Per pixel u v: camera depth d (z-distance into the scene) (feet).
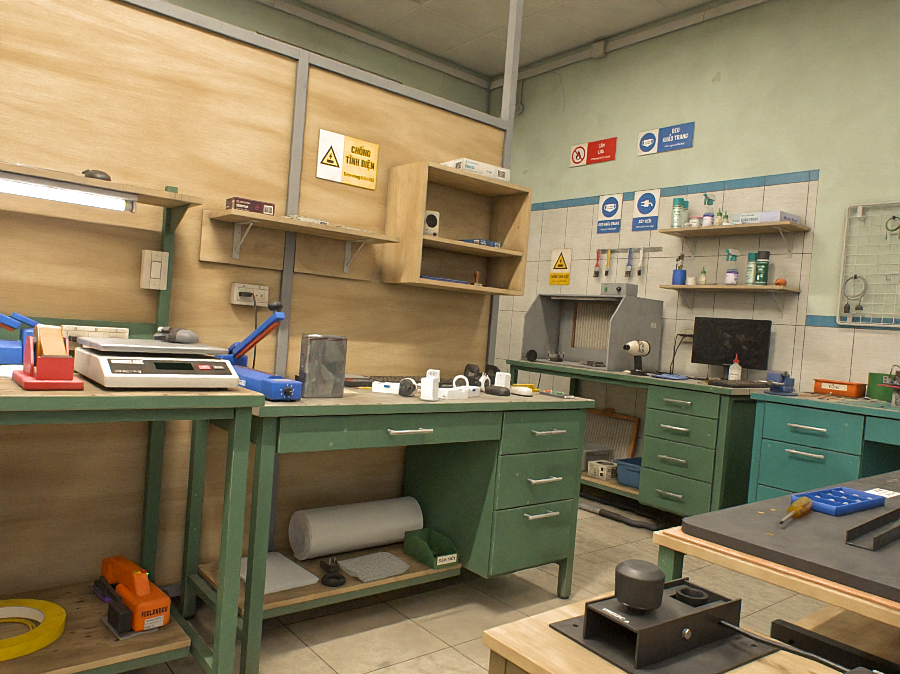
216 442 7.689
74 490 6.798
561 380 16.532
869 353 11.309
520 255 9.466
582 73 16.453
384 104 8.780
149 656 5.611
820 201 12.027
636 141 15.141
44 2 6.340
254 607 6.022
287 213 7.986
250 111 7.666
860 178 11.536
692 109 14.088
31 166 5.763
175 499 7.442
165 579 7.434
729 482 11.343
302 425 6.167
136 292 7.037
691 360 13.339
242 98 7.597
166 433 7.331
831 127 11.937
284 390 6.134
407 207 8.531
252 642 6.034
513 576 9.443
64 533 6.768
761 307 12.770
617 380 12.564
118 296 6.931
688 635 2.771
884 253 11.201
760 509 4.038
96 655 5.415
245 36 7.522
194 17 7.163
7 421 4.335
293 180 8.000
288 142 7.981
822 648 4.110
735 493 11.501
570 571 8.789
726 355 12.825
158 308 7.038
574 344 15.280
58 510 6.719
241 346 6.921
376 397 7.111
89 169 6.680
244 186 7.684
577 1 14.284
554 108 17.119
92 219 6.729
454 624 7.783
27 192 5.726
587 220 16.128
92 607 6.245
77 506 6.826
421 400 7.166
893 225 11.117
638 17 14.776
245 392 5.347
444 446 8.593
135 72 6.881
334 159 8.363
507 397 8.190
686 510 11.309
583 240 16.195
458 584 8.992
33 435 6.537
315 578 7.229
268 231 7.849
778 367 12.472
